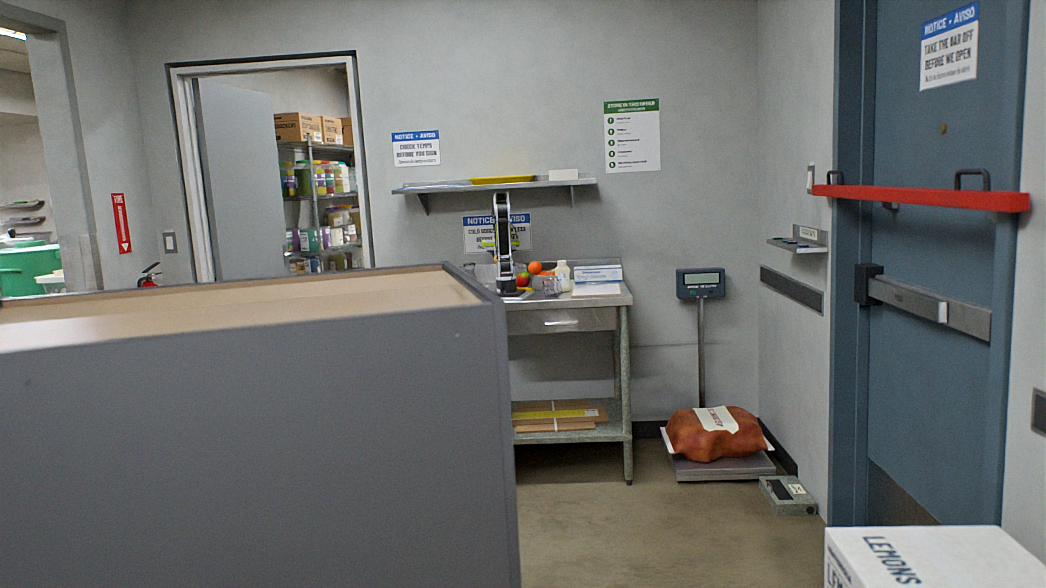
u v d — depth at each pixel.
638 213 3.667
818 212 2.777
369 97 3.649
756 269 3.679
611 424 3.395
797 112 2.966
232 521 1.339
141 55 3.680
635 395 3.825
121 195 3.534
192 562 1.332
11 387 1.216
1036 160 1.494
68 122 3.199
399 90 3.634
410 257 3.772
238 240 4.187
